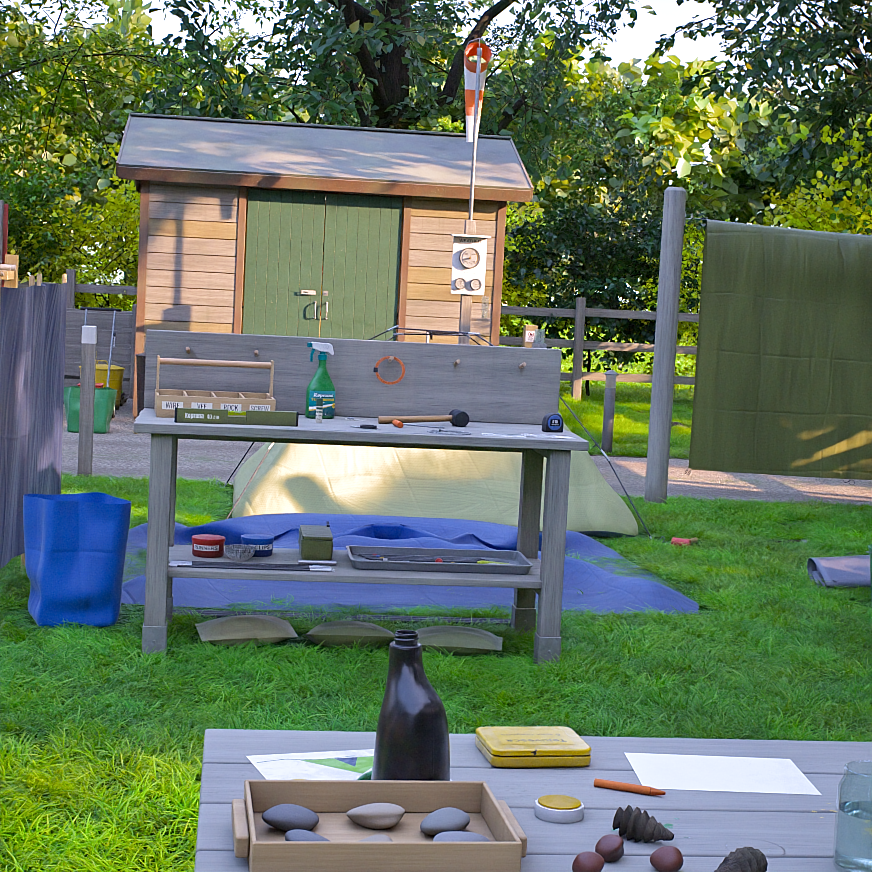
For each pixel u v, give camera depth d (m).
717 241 9.996
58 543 5.949
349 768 1.984
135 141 14.165
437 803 1.820
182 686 5.099
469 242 13.026
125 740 4.468
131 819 3.848
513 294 18.485
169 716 4.875
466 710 4.985
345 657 5.641
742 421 10.109
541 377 6.188
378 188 13.855
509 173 14.298
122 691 5.085
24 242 17.646
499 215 14.136
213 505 8.967
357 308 14.096
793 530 9.275
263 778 1.930
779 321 10.074
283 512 8.490
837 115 19.128
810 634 6.288
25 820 3.887
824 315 10.099
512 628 6.167
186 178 13.675
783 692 5.350
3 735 4.549
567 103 21.259
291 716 4.858
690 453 10.197
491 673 5.471
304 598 6.661
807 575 7.795
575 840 1.771
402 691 1.843
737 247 10.008
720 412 10.090
